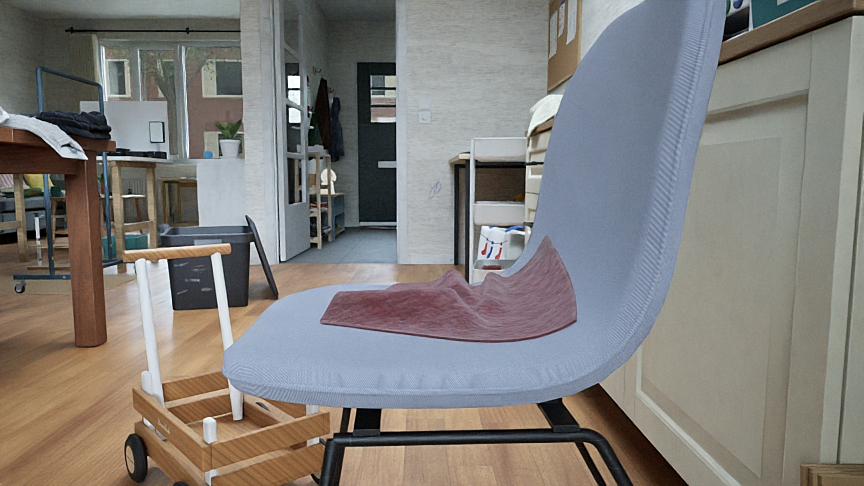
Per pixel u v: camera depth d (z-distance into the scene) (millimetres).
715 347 866
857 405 631
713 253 871
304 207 5251
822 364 635
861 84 597
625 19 754
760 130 755
